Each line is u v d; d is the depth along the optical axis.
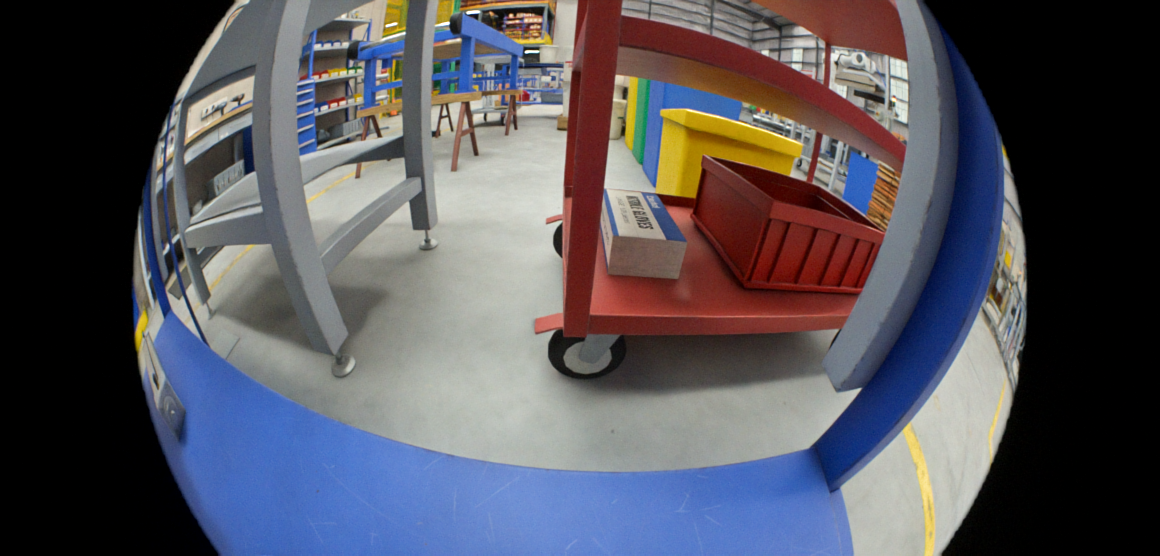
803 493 0.164
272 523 0.085
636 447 0.438
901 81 6.346
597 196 0.305
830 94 0.230
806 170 3.682
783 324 0.426
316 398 0.414
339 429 0.184
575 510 0.169
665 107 1.255
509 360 0.564
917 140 0.076
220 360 0.179
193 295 0.496
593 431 0.459
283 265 0.326
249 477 0.103
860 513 0.265
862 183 2.127
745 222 0.516
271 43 0.130
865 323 0.138
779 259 0.478
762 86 0.263
